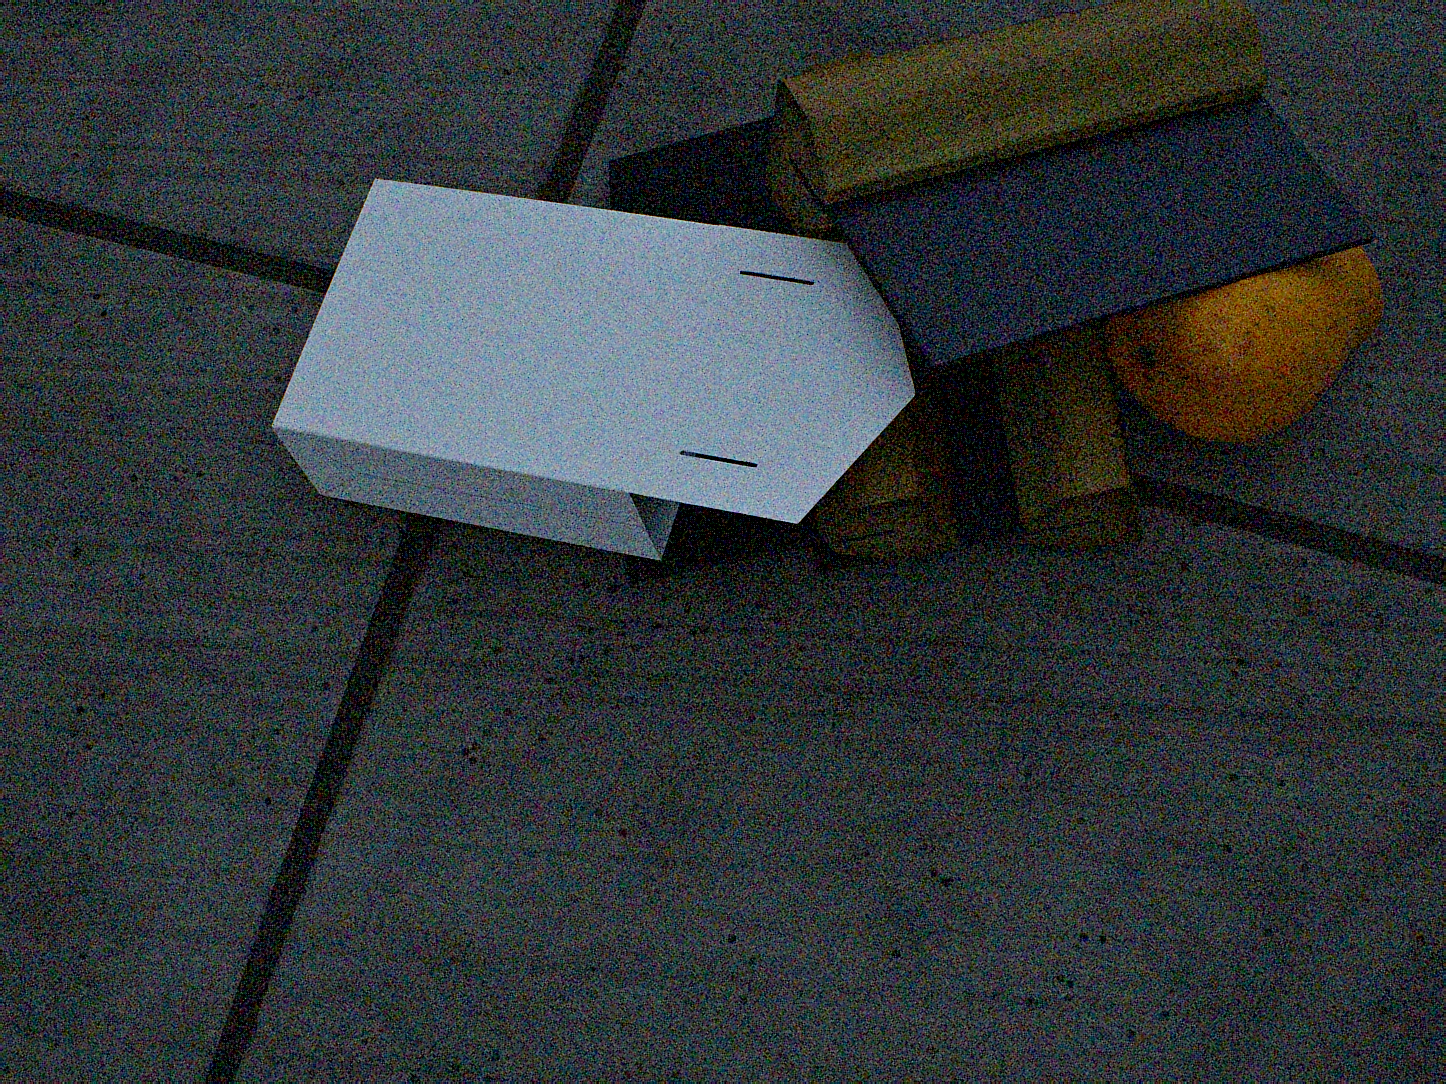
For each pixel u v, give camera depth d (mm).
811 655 655
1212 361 608
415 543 674
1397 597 659
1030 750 642
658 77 739
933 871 628
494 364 633
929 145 615
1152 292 602
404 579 669
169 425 690
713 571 666
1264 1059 604
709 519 658
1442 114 729
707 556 654
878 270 599
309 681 655
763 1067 606
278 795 641
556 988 616
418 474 639
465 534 672
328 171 725
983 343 586
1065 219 616
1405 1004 609
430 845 634
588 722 648
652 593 663
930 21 747
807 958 618
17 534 676
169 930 625
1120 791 636
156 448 687
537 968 619
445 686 653
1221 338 607
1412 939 616
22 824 638
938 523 632
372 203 668
